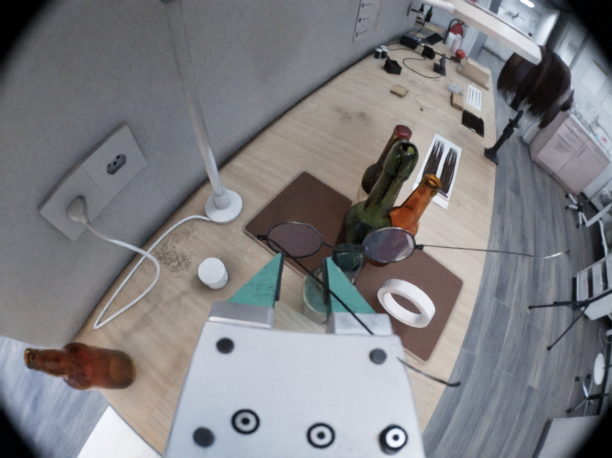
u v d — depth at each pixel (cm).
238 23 34.5
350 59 84.5
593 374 103.0
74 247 29.6
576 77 130.7
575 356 115.2
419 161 62.8
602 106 121.8
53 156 20.4
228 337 7.8
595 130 140.1
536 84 37.4
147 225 44.6
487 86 98.5
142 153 35.0
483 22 19.2
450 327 42.6
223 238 47.9
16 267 19.3
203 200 51.7
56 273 27.3
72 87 18.1
